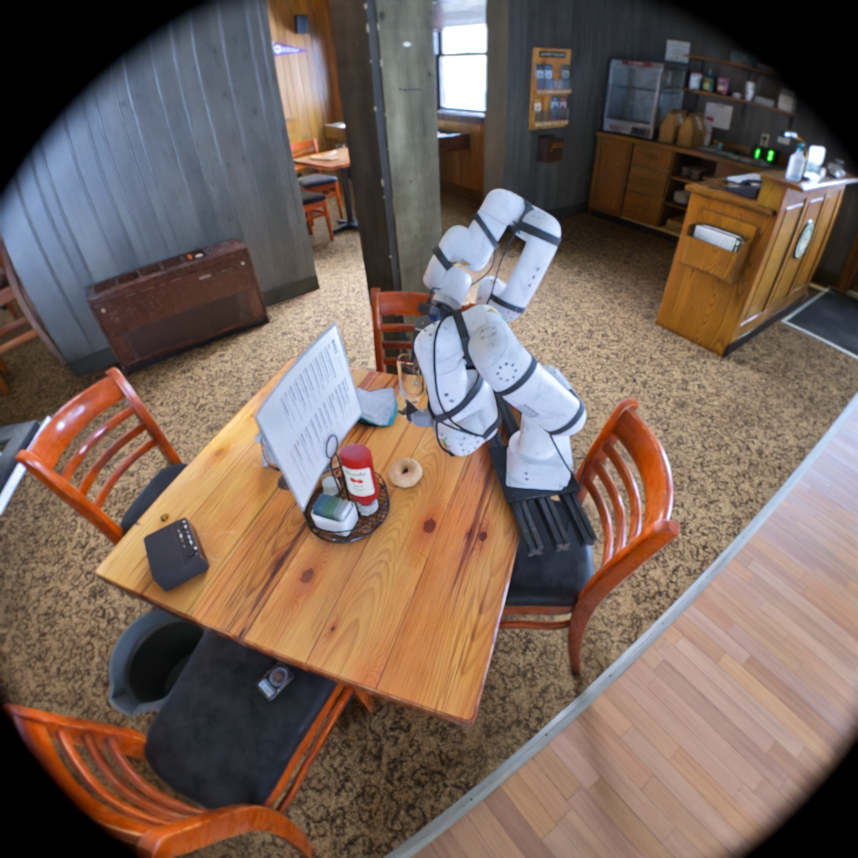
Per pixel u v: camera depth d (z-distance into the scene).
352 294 3.583
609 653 1.491
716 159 3.489
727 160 3.417
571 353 2.841
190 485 1.109
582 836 1.110
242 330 3.226
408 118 1.519
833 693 1.304
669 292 2.884
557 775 1.233
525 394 0.713
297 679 1.022
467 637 0.811
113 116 2.189
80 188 2.310
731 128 3.682
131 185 2.484
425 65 1.433
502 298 1.097
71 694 1.397
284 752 0.915
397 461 1.112
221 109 2.534
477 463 1.129
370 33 1.275
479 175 5.247
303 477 0.804
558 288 3.534
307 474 0.818
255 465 1.153
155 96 2.266
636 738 1.290
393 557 0.940
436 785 1.229
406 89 1.450
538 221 1.006
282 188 3.056
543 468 0.971
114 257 2.657
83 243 2.495
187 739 0.919
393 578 0.904
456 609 0.852
